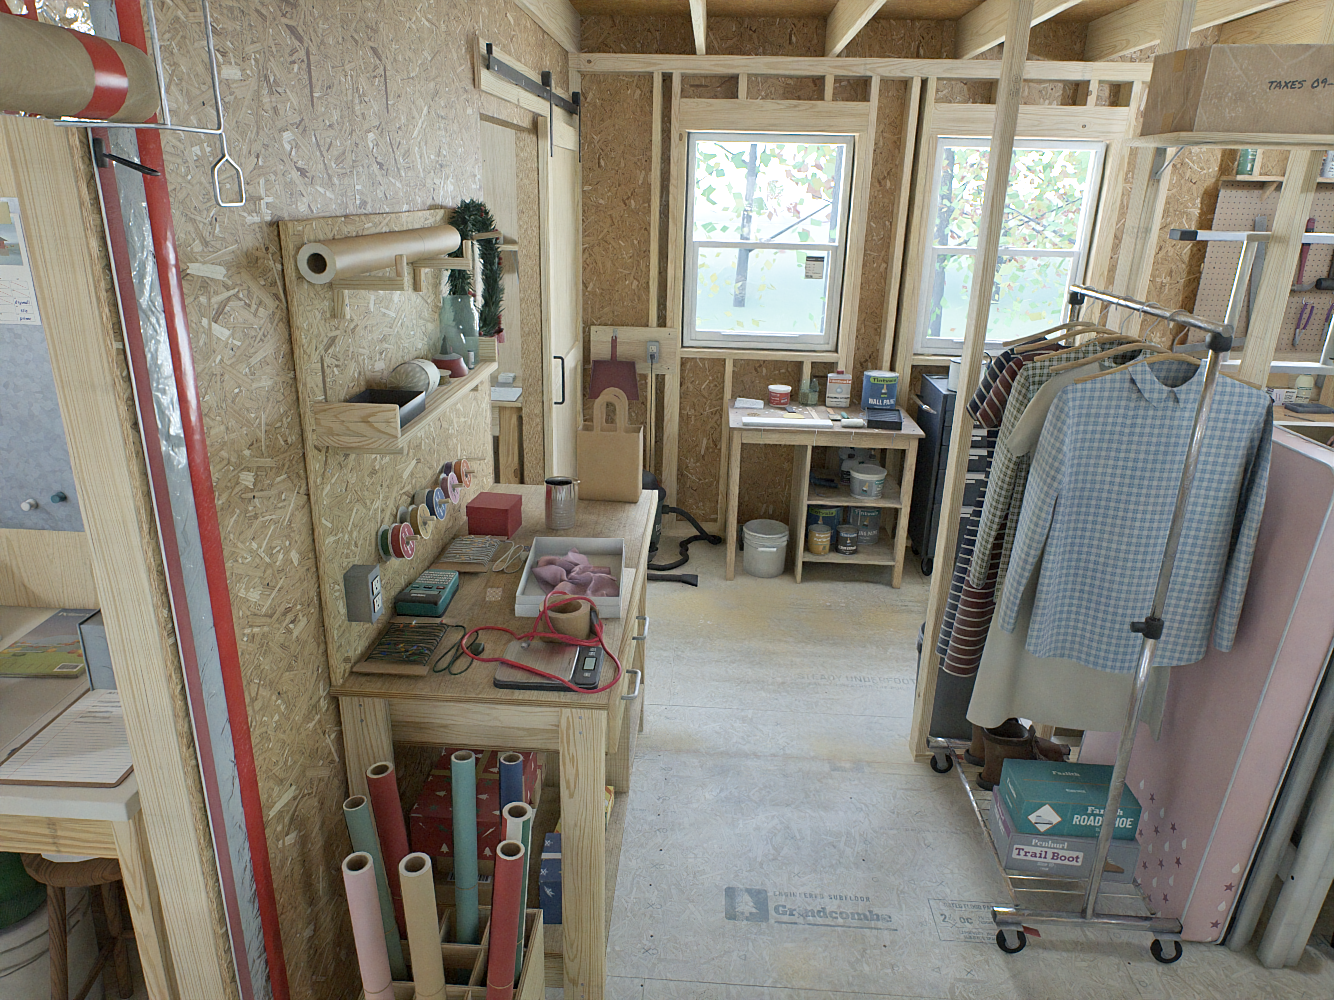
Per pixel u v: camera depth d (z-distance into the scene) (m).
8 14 0.785
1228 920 2.257
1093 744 2.813
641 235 4.565
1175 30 2.274
